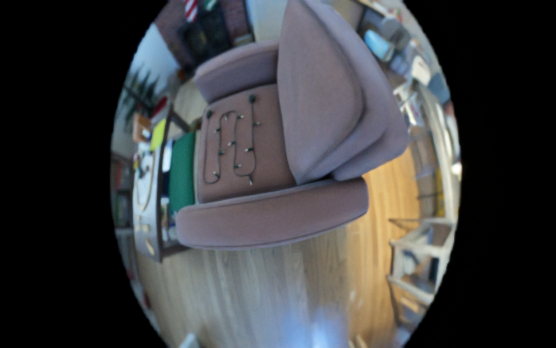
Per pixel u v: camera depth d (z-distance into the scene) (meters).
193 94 1.153
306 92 0.224
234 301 0.740
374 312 0.668
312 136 0.233
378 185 0.927
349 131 0.147
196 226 0.301
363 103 0.119
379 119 0.117
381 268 0.771
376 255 0.802
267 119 0.555
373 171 0.952
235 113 0.562
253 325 0.694
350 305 0.720
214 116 0.560
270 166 0.502
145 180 0.467
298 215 0.312
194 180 0.577
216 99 0.613
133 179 0.887
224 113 0.564
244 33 1.118
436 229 0.762
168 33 0.541
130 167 0.765
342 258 0.817
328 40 0.141
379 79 0.110
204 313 0.679
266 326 0.697
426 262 0.685
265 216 0.312
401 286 0.508
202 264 0.792
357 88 0.115
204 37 0.903
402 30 0.340
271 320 0.712
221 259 0.813
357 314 0.689
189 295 0.706
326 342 0.638
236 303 0.737
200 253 0.811
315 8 0.146
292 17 0.199
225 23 0.887
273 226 0.307
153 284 0.642
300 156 0.326
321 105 0.176
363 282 0.759
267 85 0.620
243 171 0.502
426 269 0.658
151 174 0.466
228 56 0.446
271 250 0.839
